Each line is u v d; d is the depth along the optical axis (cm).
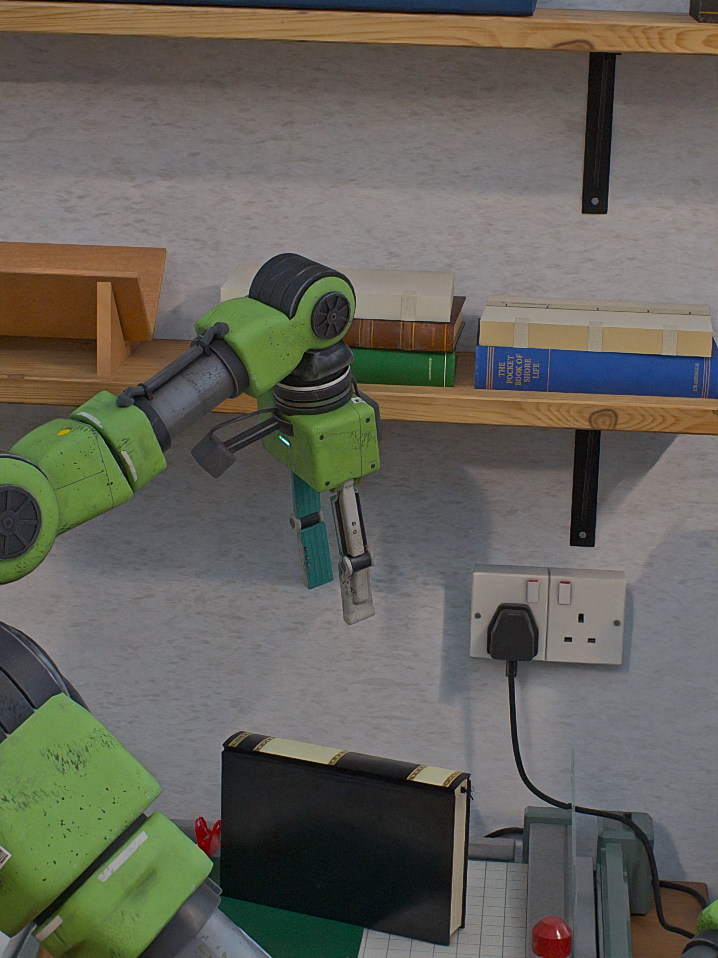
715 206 210.2
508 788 226.0
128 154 213.6
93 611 225.1
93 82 212.3
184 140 212.9
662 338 196.5
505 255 213.0
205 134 212.6
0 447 221.7
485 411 196.3
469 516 219.4
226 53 210.6
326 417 179.4
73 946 115.1
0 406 220.7
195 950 115.6
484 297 214.1
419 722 225.0
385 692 224.6
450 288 201.9
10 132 214.1
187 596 223.9
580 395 197.8
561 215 211.6
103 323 199.3
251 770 203.9
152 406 169.6
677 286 212.3
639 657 221.5
